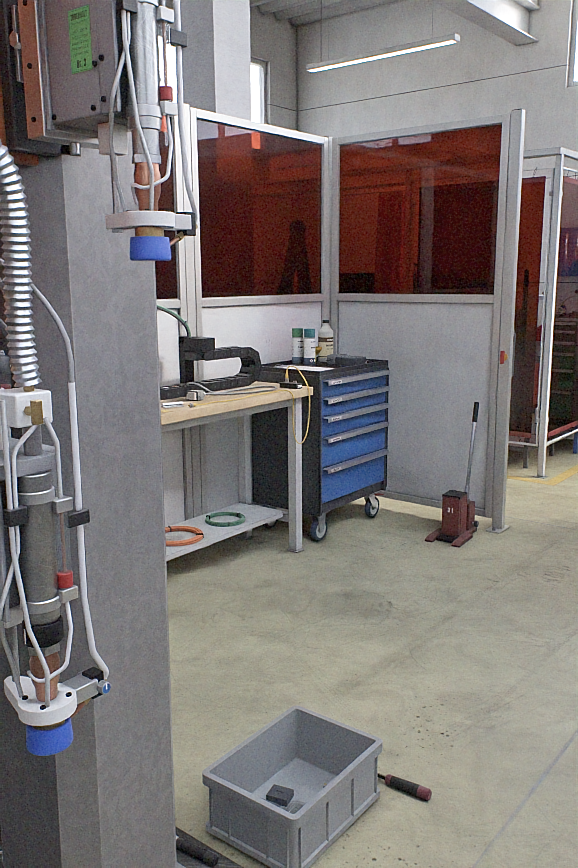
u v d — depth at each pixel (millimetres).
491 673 2833
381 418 4514
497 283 4189
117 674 1457
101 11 1032
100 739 1443
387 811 2113
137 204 1127
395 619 3276
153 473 1469
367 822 2072
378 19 8652
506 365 4228
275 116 9192
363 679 2793
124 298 1370
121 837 1513
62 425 1321
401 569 3829
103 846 1480
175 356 3936
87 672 1074
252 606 3412
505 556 3999
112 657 1442
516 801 2153
